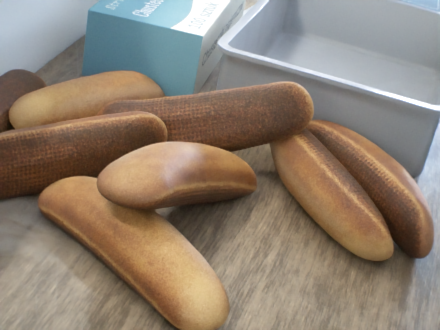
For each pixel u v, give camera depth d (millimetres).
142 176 510
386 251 576
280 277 566
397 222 593
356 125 708
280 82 641
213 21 777
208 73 824
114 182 507
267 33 888
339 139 658
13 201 592
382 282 579
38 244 554
